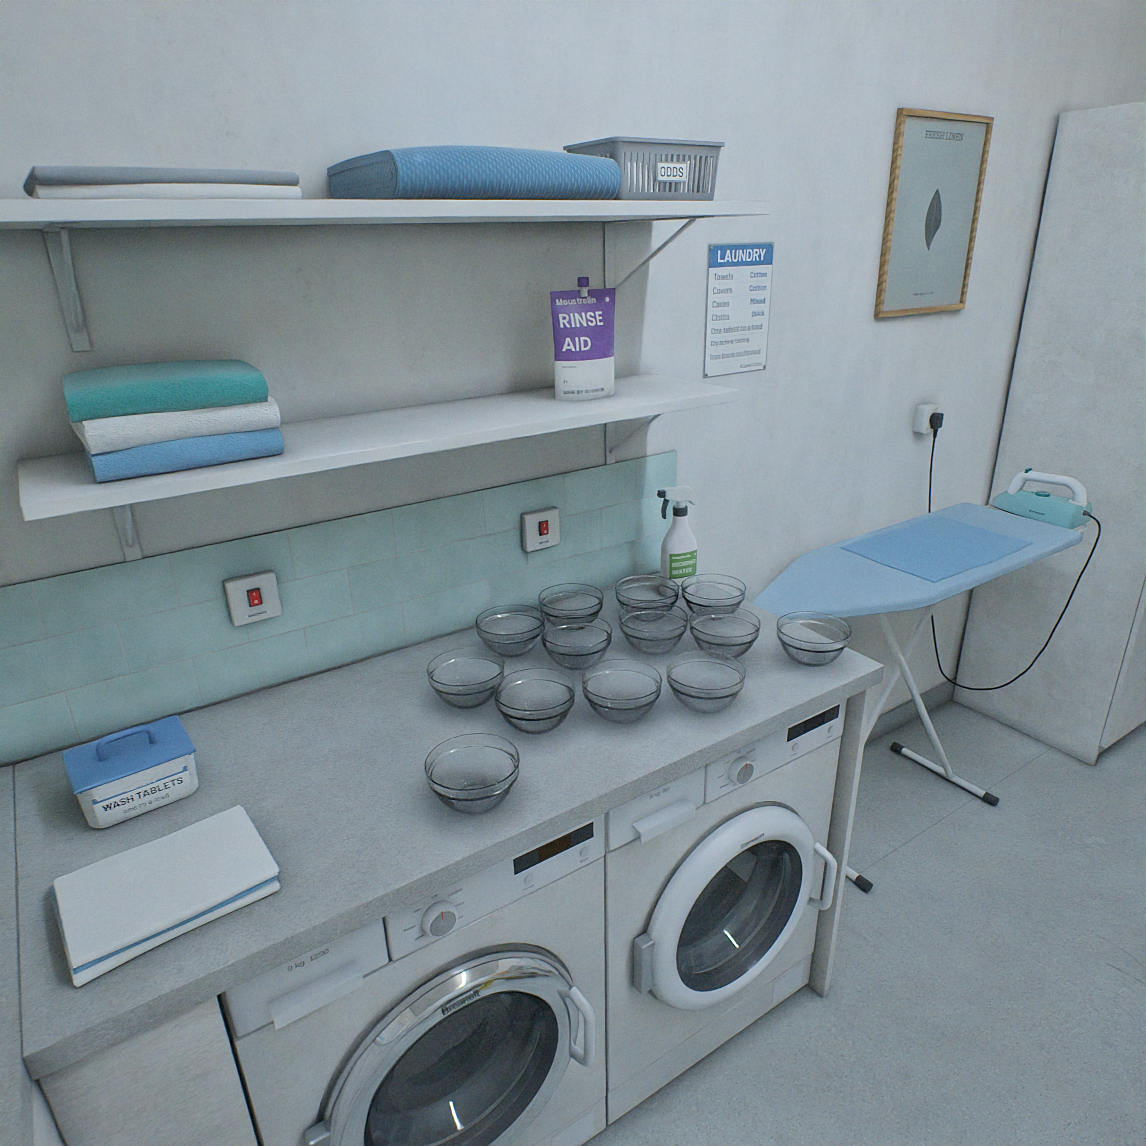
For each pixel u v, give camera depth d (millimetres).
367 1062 1139
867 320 2160
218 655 1450
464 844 1112
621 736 1344
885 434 2361
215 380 1087
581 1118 1555
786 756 1551
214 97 1191
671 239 1482
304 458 1159
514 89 1437
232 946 957
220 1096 1010
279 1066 1097
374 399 1471
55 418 1205
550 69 1462
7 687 1275
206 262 1252
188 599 1390
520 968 1254
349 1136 1148
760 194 1823
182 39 1148
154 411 1064
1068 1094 1671
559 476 1747
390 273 1416
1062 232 2397
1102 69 2402
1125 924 2077
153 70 1140
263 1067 1082
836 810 1719
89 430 1020
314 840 1126
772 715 1392
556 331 1479
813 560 2127
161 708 1422
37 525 1235
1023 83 2217
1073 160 2328
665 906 1446
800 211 1906
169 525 1342
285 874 1066
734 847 1474
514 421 1361
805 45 1763
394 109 1336
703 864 1451
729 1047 1790
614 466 1823
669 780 1285
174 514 1341
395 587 1608
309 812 1182
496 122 1437
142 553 1332
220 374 1100
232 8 1169
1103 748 2758
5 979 919
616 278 1679
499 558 1726
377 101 1317
